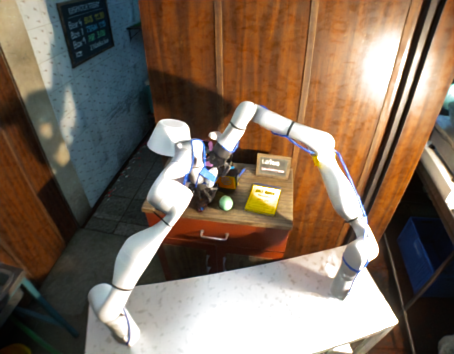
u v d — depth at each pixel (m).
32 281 1.764
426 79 1.104
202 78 1.309
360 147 1.389
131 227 2.334
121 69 2.732
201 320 1.070
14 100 1.506
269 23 1.100
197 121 1.464
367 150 1.391
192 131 1.508
